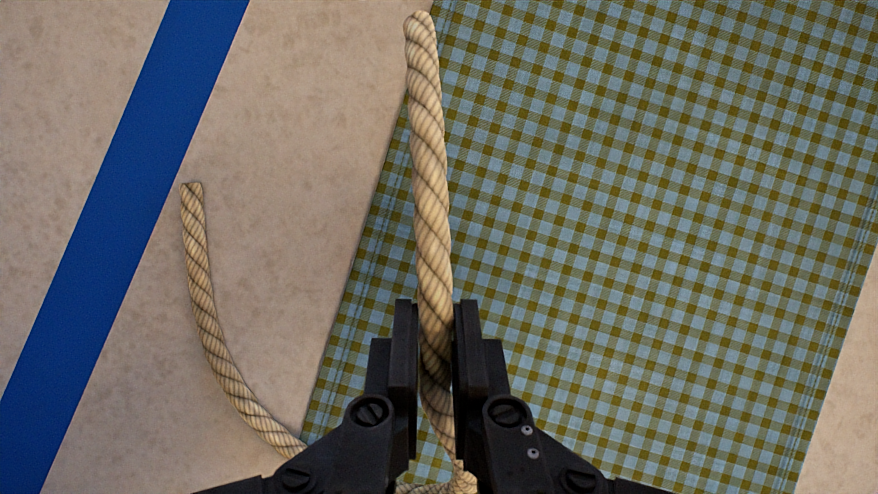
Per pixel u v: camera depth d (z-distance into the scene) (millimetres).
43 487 281
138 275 279
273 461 287
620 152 286
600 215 287
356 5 279
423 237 158
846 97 292
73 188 275
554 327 289
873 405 304
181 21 274
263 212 281
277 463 287
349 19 279
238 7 275
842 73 291
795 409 298
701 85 287
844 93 291
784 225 293
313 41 279
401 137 280
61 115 274
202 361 283
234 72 277
